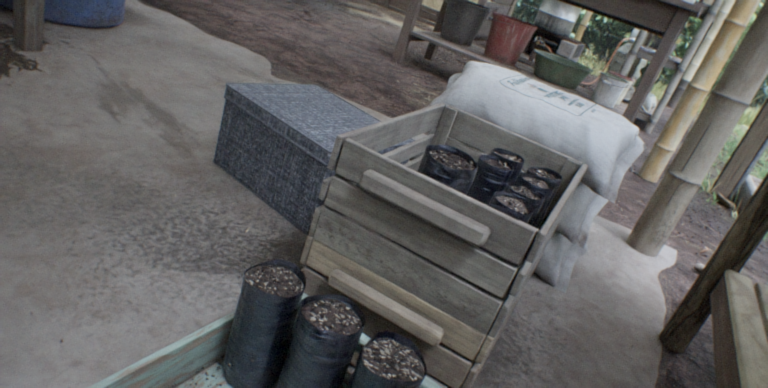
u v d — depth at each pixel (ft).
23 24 5.568
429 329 2.679
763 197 3.801
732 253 3.963
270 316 2.440
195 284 3.290
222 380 2.674
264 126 4.273
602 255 5.576
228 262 3.576
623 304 4.761
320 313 2.396
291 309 2.477
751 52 5.082
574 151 4.289
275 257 3.784
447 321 2.701
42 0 5.594
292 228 4.200
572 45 16.941
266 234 4.014
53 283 2.948
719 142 5.401
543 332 3.985
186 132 5.144
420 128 3.690
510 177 3.386
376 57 11.005
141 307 2.989
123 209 3.745
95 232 3.436
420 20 18.673
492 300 2.567
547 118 4.342
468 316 2.645
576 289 4.740
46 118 4.554
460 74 5.086
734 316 3.317
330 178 2.834
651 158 8.810
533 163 3.791
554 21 17.277
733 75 5.201
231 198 4.319
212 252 3.622
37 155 4.014
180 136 5.029
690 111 8.378
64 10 6.706
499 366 3.483
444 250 2.607
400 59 11.227
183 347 2.485
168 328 2.914
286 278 2.568
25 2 5.471
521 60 17.660
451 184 2.671
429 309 2.728
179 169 4.477
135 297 3.042
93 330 2.750
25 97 4.774
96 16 6.976
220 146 4.668
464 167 2.747
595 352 3.961
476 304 2.604
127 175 4.150
